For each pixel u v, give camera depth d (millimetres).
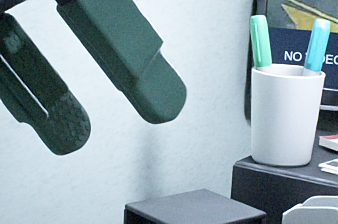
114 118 909
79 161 868
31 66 438
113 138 913
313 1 1097
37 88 437
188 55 1019
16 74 427
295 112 830
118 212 944
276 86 826
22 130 786
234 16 1102
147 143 972
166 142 1007
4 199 779
